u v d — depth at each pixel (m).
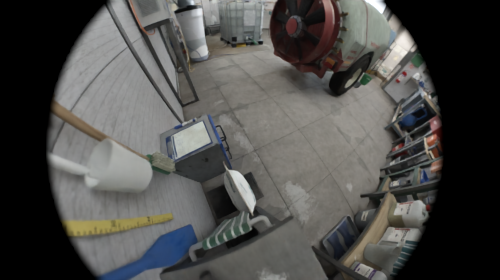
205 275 0.148
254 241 0.206
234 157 1.016
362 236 0.416
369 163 0.968
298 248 0.192
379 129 1.234
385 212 0.441
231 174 0.593
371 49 0.700
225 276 0.165
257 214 0.705
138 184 0.163
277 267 0.174
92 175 0.104
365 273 0.231
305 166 0.975
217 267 0.174
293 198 0.847
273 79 1.622
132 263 0.095
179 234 0.263
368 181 0.870
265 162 0.995
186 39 1.529
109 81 0.217
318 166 0.972
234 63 1.894
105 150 0.134
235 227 0.280
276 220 0.320
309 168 0.965
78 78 0.102
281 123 1.200
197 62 1.990
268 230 0.232
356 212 0.741
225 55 2.120
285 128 1.170
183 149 0.476
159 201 0.323
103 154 0.132
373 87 1.972
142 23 0.417
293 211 0.798
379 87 2.072
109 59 0.210
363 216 0.632
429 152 0.360
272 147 1.064
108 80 0.213
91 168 0.106
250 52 2.212
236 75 1.662
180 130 0.526
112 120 0.222
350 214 0.740
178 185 0.518
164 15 0.456
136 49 0.414
